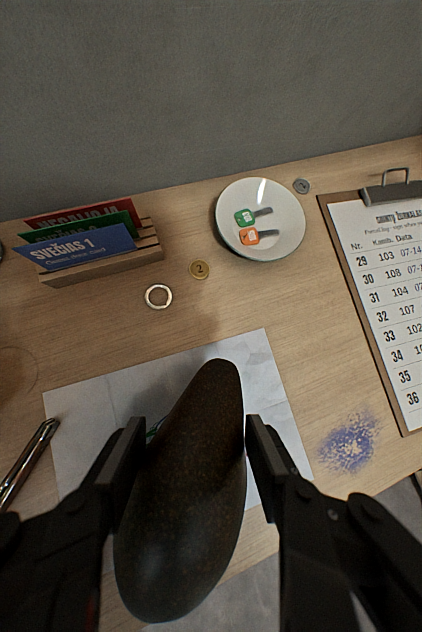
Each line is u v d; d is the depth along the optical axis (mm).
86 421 178
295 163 258
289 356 211
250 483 185
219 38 132
